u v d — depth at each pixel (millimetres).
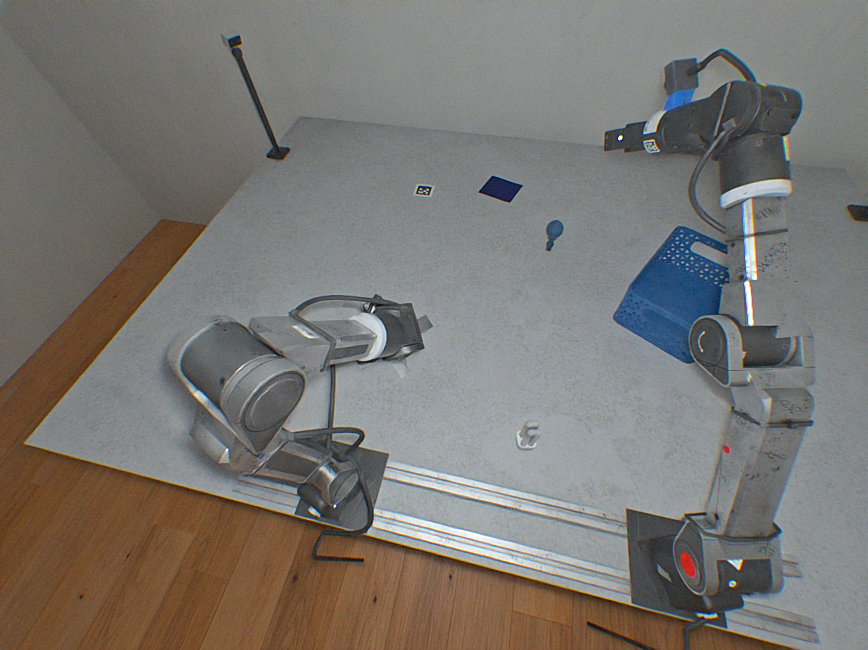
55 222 1729
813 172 1150
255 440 285
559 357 798
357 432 427
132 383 785
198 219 2187
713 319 399
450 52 1197
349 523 594
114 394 771
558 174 1172
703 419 714
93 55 1470
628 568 582
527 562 564
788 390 365
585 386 759
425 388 764
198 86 1483
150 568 1235
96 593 1200
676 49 1069
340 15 1177
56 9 1352
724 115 388
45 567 1243
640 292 887
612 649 1096
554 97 1241
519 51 1154
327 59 1295
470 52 1185
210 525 1304
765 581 423
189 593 1194
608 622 1131
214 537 1283
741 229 387
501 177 1169
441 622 1139
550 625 1130
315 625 1142
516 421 720
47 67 1559
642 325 795
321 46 1264
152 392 772
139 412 747
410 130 1341
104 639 1133
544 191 1124
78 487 1386
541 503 613
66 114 1702
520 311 870
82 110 1706
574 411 729
